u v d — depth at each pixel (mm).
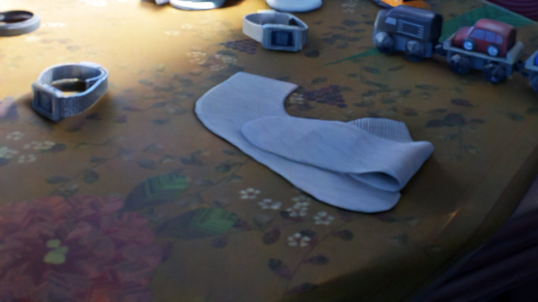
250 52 716
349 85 654
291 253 435
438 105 623
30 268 412
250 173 515
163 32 757
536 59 639
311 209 478
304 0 843
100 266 417
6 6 815
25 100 605
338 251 437
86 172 508
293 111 604
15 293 392
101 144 544
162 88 636
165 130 568
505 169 530
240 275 415
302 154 532
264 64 690
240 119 583
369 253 435
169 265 421
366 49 732
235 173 515
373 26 792
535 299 669
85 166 515
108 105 603
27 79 642
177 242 441
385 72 682
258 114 592
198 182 502
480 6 857
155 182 500
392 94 640
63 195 481
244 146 545
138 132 563
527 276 504
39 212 462
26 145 538
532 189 509
